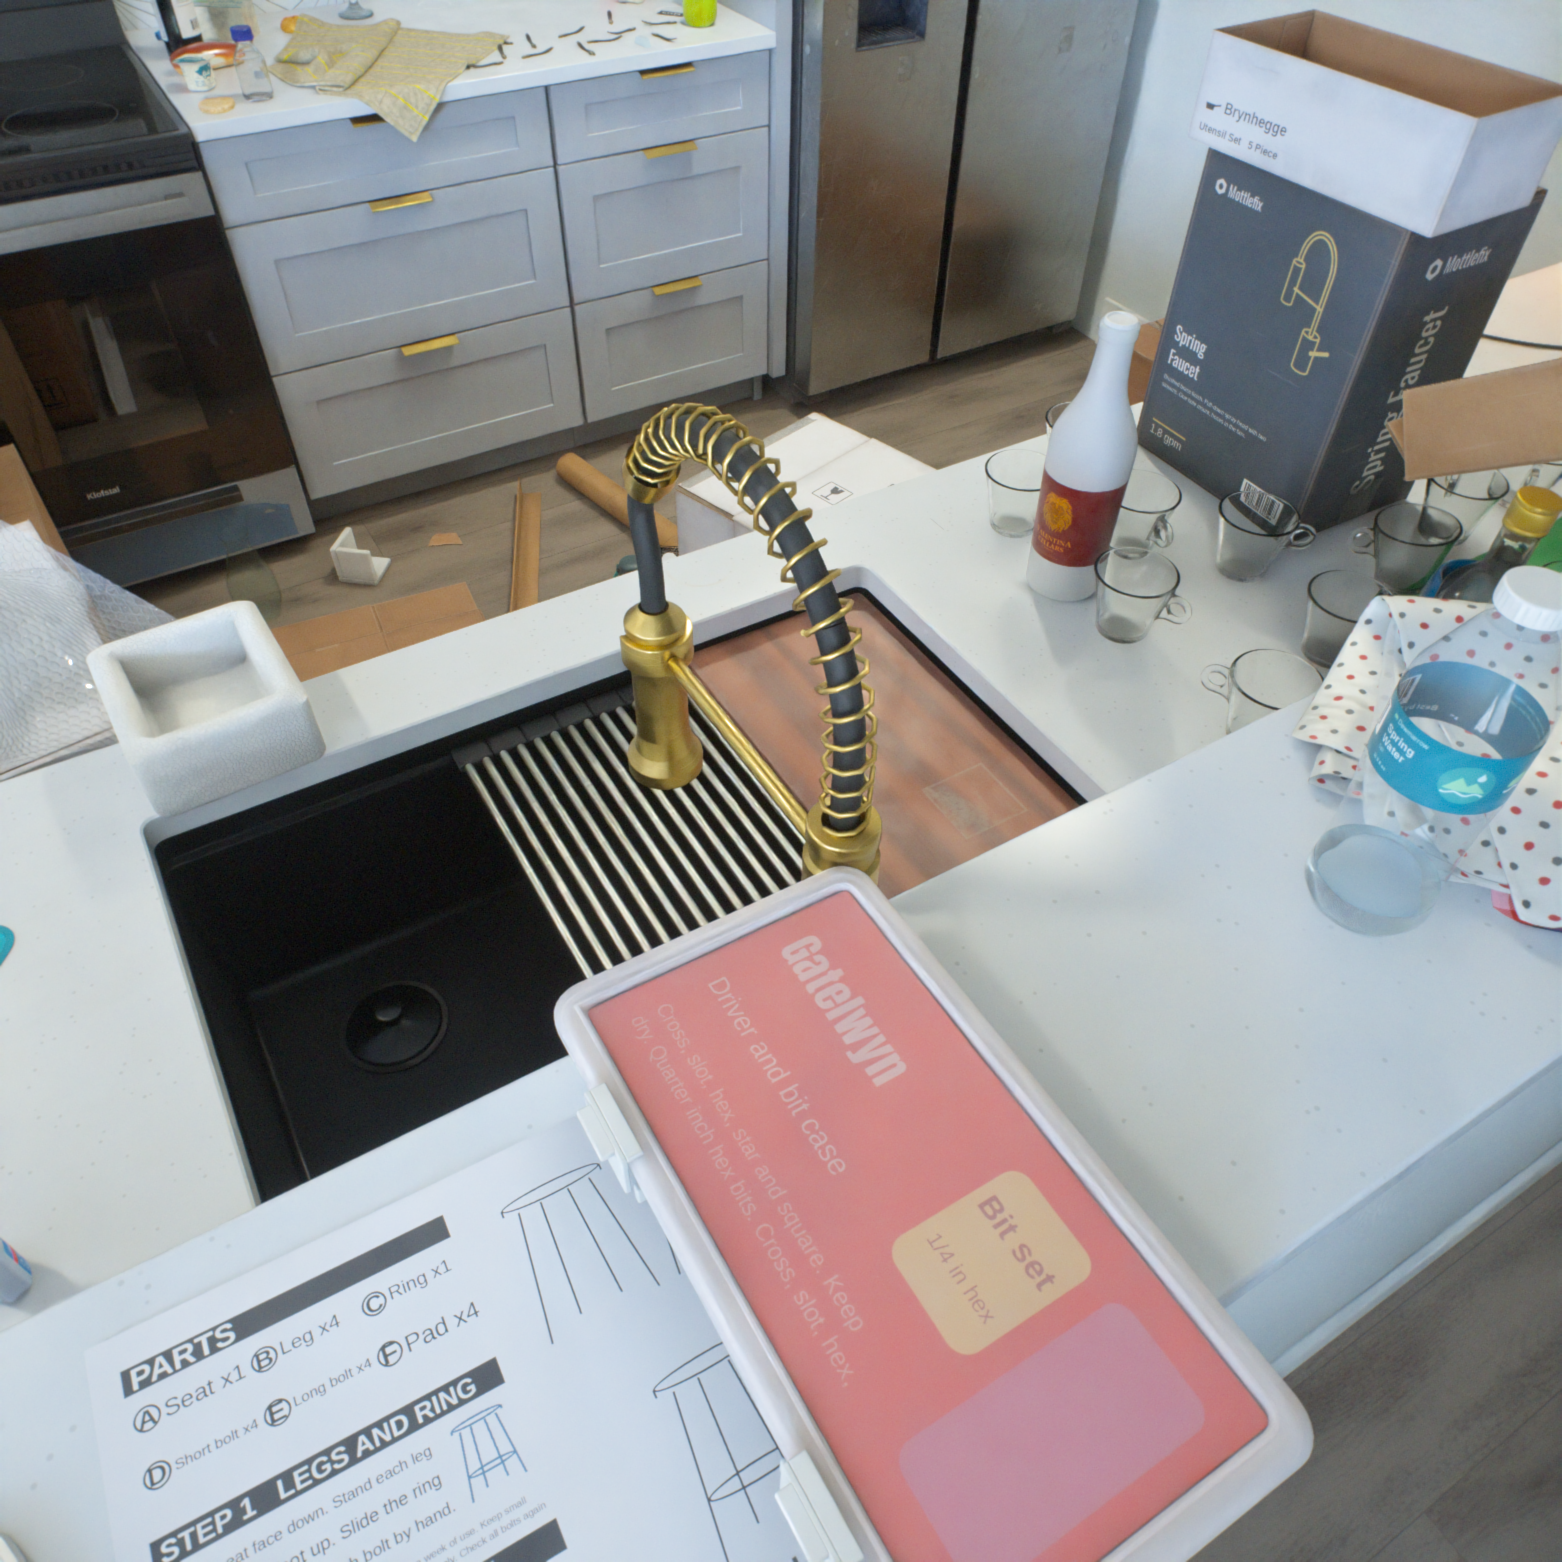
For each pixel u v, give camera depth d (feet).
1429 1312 5.320
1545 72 7.482
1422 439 3.144
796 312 9.970
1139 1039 1.871
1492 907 2.063
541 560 9.085
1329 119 3.481
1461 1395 5.084
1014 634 3.863
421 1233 1.640
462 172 8.011
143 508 8.210
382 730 3.514
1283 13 8.819
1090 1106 1.790
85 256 7.084
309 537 9.247
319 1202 1.671
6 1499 1.416
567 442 10.141
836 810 1.932
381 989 3.840
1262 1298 3.050
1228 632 3.886
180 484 8.225
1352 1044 1.871
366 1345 1.538
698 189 8.988
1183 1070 1.835
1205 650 3.822
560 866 4.223
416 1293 1.584
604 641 3.809
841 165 8.992
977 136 9.458
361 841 3.684
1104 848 2.143
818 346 9.954
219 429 8.127
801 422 7.439
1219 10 9.256
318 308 8.104
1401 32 8.144
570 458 9.679
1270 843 2.156
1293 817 2.201
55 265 7.034
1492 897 2.068
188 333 7.644
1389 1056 1.857
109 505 8.067
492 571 8.981
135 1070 2.734
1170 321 4.319
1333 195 3.557
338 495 9.362
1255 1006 1.916
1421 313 3.718
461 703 3.600
